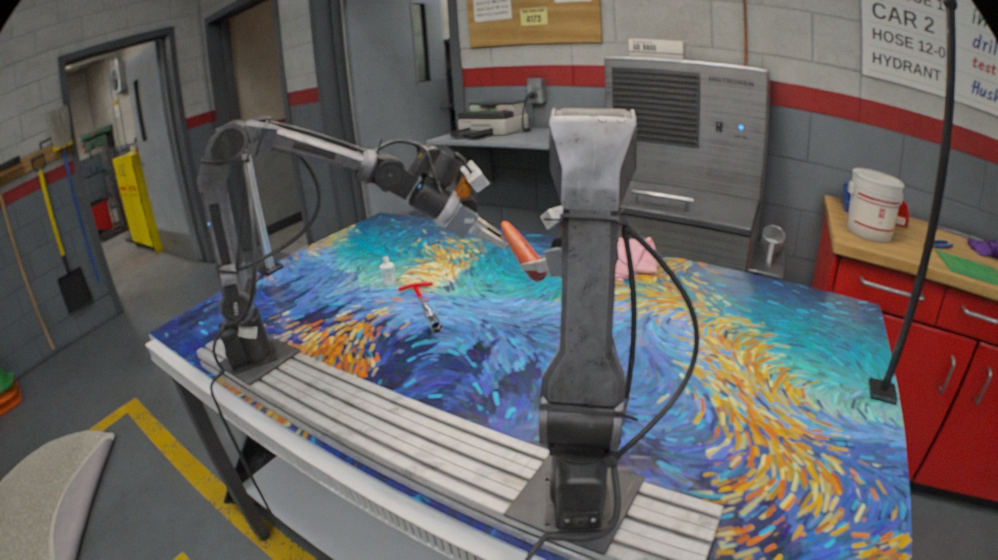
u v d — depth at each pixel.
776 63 1.497
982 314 0.977
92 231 2.862
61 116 2.299
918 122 1.257
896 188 1.094
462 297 1.134
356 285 1.232
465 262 1.305
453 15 2.092
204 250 3.929
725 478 0.620
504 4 1.937
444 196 0.846
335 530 1.295
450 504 0.617
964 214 1.276
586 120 0.443
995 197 1.151
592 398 0.478
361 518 1.335
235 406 0.830
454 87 2.295
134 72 3.360
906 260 1.080
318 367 0.851
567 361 0.474
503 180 2.427
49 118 2.209
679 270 1.194
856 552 0.467
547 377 0.485
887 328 1.208
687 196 1.601
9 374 2.221
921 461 1.380
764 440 0.671
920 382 1.193
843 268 1.227
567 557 0.539
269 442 0.776
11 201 2.180
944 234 1.278
